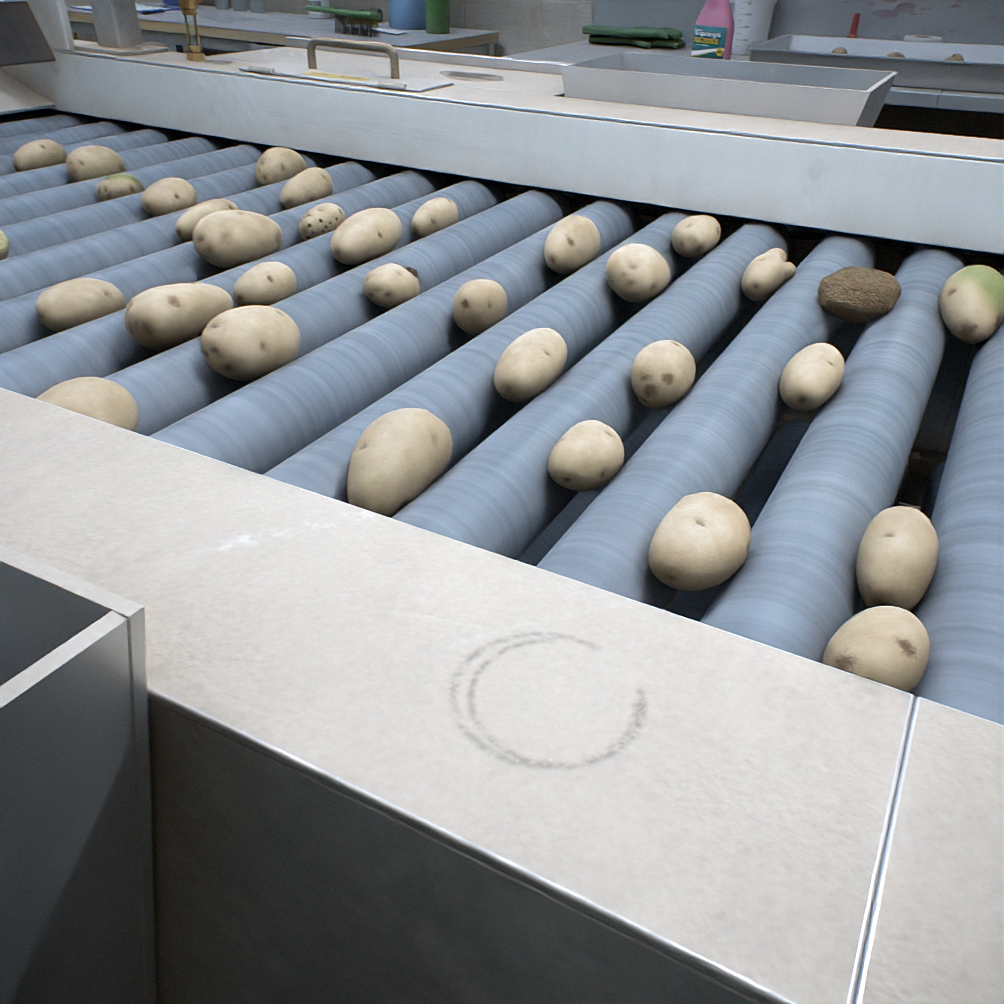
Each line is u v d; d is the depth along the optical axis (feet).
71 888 0.723
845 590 1.317
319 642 0.746
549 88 3.420
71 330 1.985
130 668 0.650
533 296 2.529
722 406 1.749
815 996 0.509
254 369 1.858
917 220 2.631
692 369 1.881
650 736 0.667
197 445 1.588
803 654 1.168
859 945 0.535
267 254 2.533
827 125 2.865
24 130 3.882
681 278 2.437
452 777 0.631
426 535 0.882
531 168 3.123
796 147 2.694
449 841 0.592
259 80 3.494
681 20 9.112
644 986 0.561
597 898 0.555
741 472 1.697
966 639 1.183
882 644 1.111
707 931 0.539
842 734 0.675
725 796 0.623
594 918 0.556
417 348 2.079
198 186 3.125
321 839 0.673
